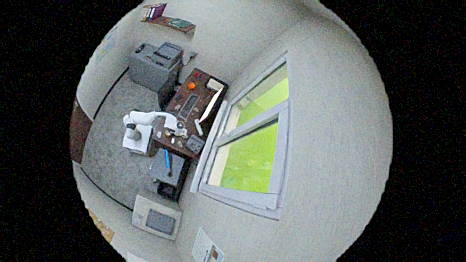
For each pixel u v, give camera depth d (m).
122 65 1.632
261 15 0.985
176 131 1.081
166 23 1.031
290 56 0.777
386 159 0.103
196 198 1.187
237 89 1.634
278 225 0.360
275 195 0.454
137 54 1.417
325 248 0.163
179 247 0.997
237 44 1.479
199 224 0.869
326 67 0.434
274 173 0.517
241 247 0.426
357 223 0.121
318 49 0.509
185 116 1.696
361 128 0.235
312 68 0.527
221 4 0.918
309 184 0.346
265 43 1.354
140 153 1.769
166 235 1.167
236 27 1.232
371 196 0.123
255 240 0.397
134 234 0.819
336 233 0.170
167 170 1.585
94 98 1.163
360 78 0.244
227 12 1.033
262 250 0.339
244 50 1.545
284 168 0.497
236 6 0.927
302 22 0.777
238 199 0.640
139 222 1.037
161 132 1.505
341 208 0.207
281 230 0.338
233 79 2.105
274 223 0.379
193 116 1.772
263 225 0.414
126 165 1.683
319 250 0.175
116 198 1.390
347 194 0.212
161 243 0.989
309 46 0.596
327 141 0.349
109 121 1.629
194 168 1.786
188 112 1.730
